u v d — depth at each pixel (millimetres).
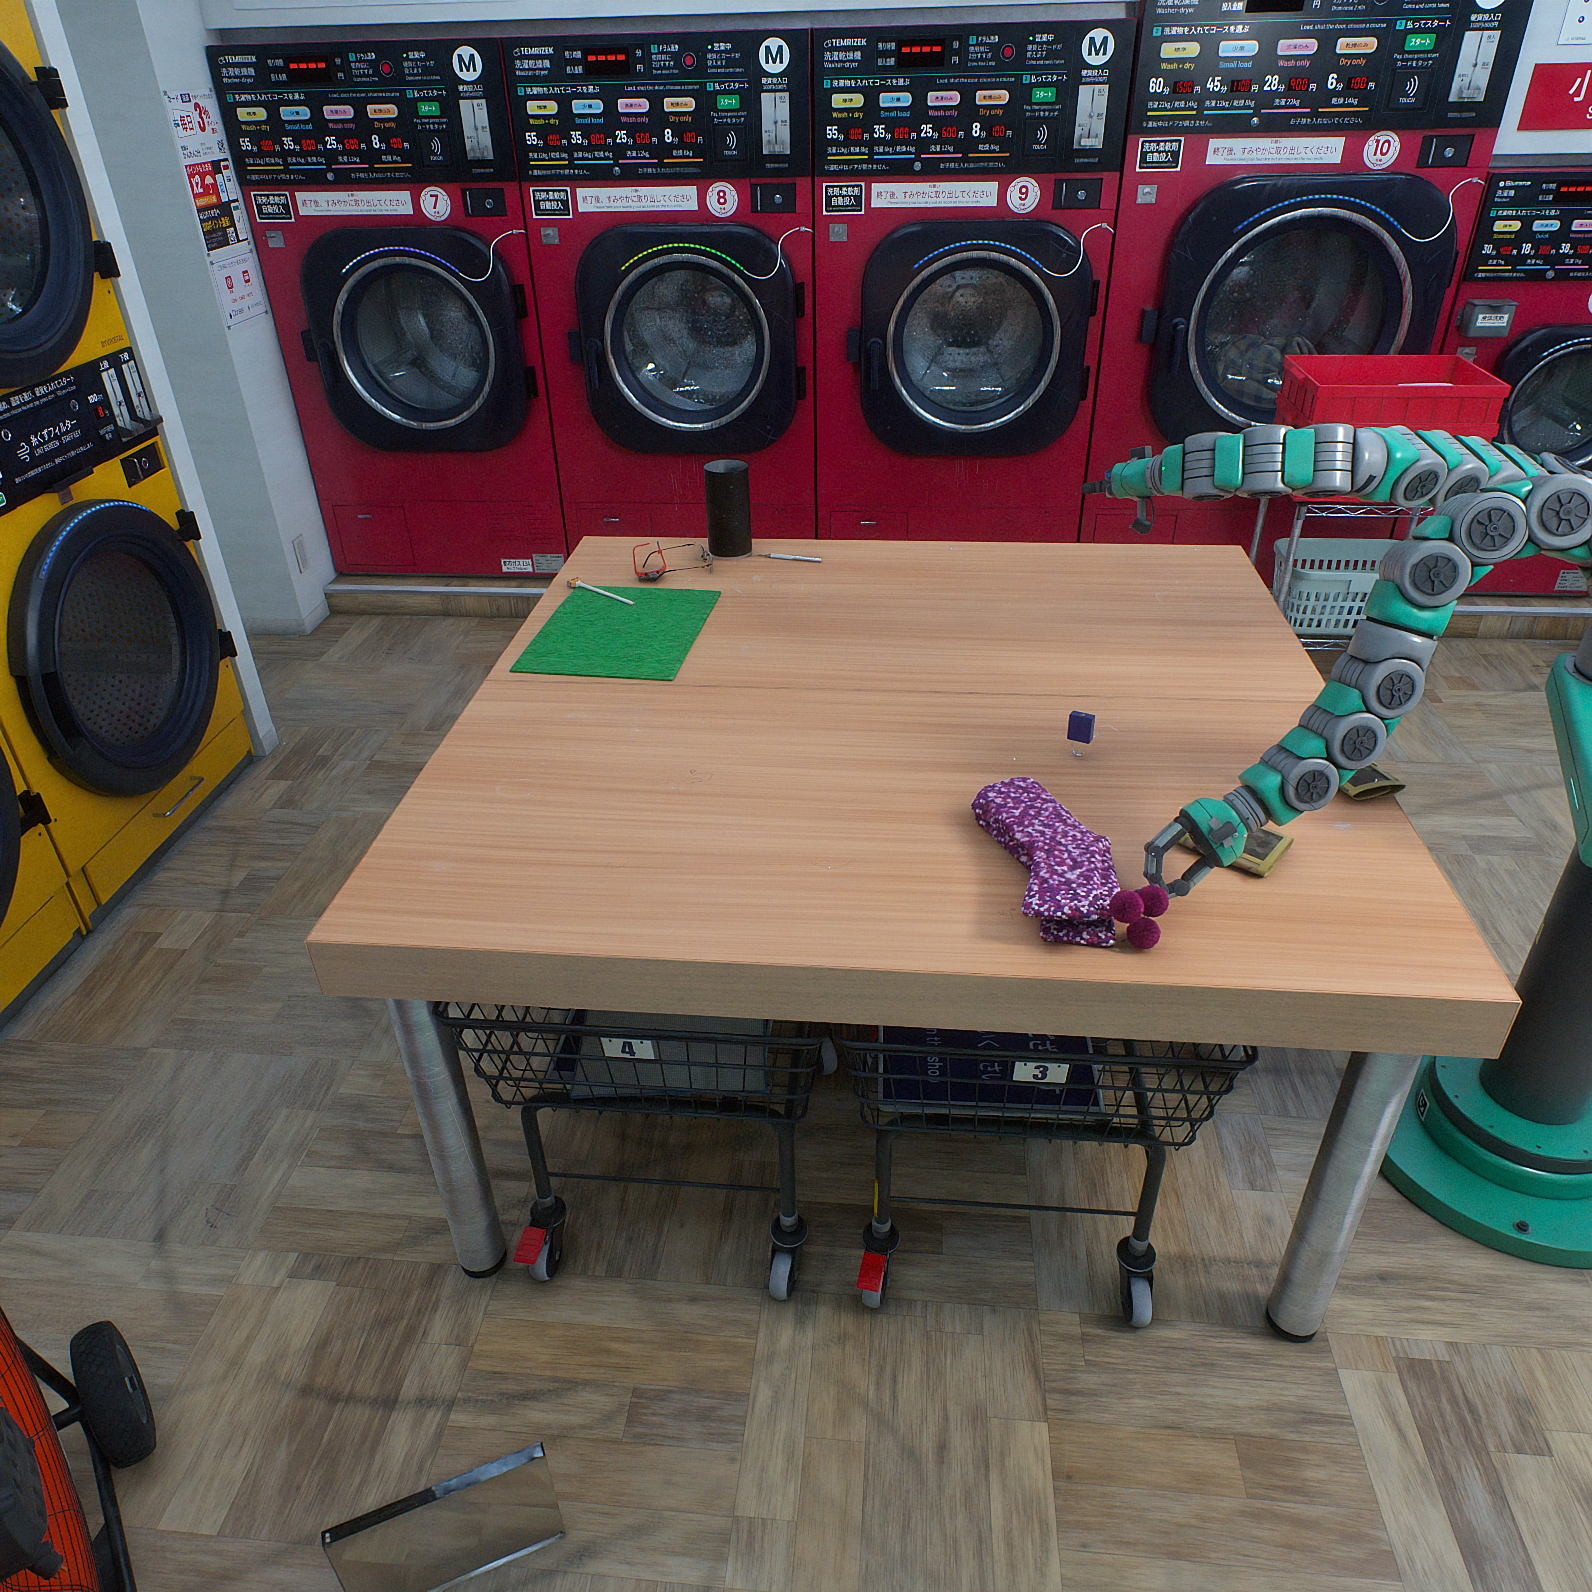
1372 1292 1931
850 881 1618
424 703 3754
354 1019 2533
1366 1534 1622
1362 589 3490
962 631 2289
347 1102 2333
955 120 3389
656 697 2087
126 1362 1782
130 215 3494
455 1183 1855
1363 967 1446
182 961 2709
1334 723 1450
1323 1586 1569
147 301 3628
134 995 2615
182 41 3391
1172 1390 1800
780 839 1707
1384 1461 1704
